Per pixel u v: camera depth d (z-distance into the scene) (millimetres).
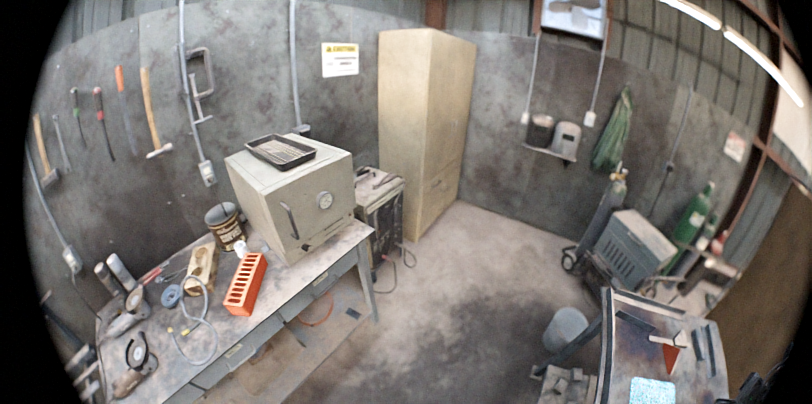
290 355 922
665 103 1192
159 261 585
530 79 1843
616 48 1398
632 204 1713
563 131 1658
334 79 1283
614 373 427
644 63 1304
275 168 701
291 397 878
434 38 1297
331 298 1320
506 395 1002
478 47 1954
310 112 1224
